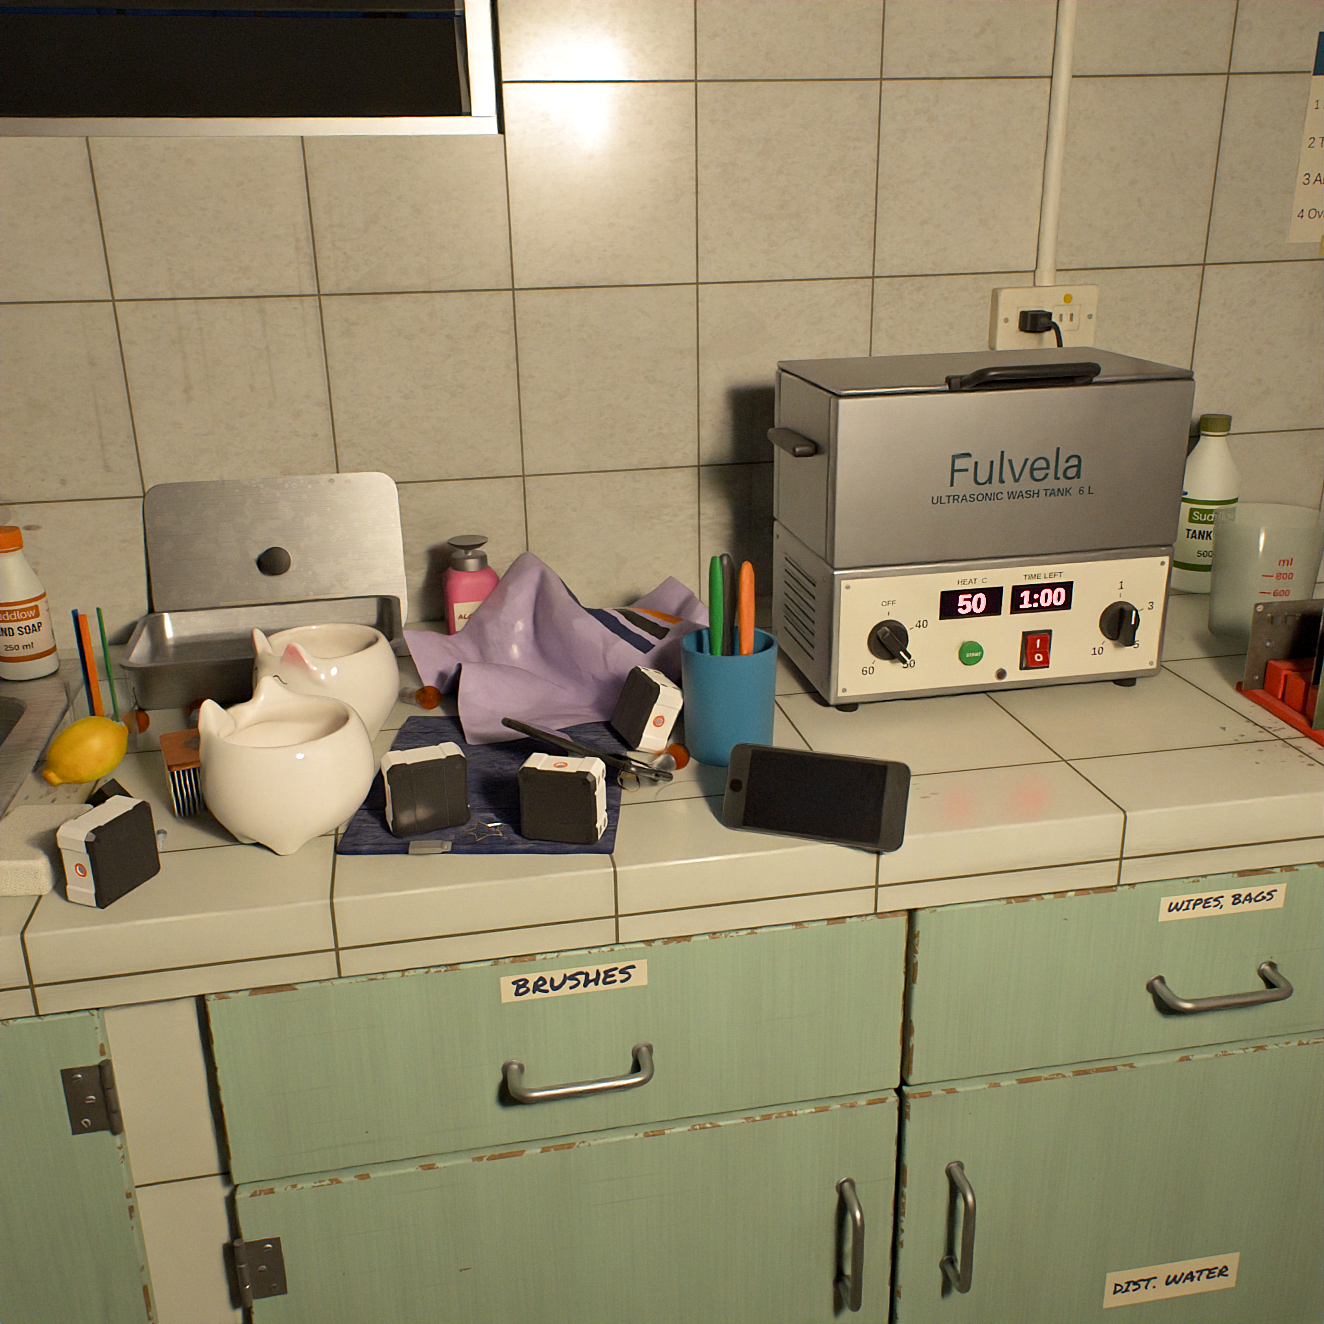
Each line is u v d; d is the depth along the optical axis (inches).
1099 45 56.52
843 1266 44.66
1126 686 50.12
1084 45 56.40
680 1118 41.97
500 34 52.01
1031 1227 45.69
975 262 58.60
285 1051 37.92
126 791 41.35
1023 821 39.89
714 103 54.34
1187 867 41.45
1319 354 63.25
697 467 59.29
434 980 38.08
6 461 53.78
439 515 57.81
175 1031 38.01
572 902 37.73
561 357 56.55
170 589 55.63
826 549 46.38
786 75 54.51
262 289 53.43
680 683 48.33
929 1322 46.25
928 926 40.73
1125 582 48.02
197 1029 38.12
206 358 53.89
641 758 44.71
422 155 52.90
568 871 37.50
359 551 56.86
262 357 54.28
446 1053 38.96
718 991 40.06
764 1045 41.05
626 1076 38.82
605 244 55.35
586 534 59.35
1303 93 58.90
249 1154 38.82
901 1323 46.02
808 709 48.56
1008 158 57.36
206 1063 38.54
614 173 54.50
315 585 56.66
